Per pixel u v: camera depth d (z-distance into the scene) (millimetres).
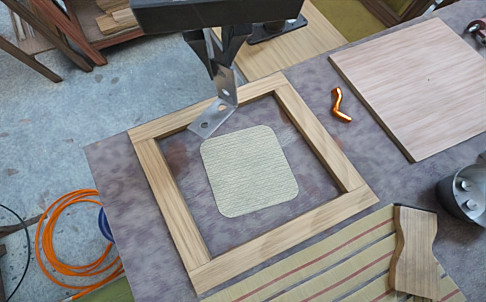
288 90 514
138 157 484
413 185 462
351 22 1204
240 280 403
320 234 430
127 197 454
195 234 408
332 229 433
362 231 430
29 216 1154
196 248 400
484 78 535
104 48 1534
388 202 450
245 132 500
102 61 1455
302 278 403
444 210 445
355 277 403
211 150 485
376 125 509
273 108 525
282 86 518
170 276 406
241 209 442
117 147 492
